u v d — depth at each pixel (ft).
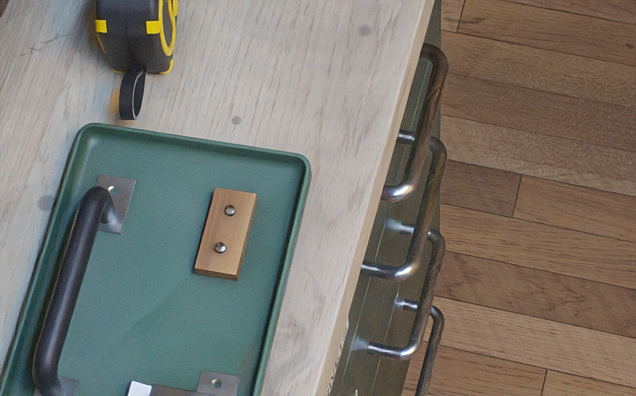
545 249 6.155
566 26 6.574
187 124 3.235
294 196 3.138
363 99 3.237
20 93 3.287
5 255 3.132
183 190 3.157
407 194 3.531
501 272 6.124
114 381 2.994
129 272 3.088
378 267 3.921
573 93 6.436
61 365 3.014
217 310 3.044
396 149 4.143
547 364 5.956
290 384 2.987
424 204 3.987
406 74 3.284
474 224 6.216
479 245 6.177
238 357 3.001
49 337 2.894
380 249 4.244
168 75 3.286
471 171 6.314
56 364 2.893
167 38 3.225
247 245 3.098
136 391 2.948
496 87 6.469
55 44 3.333
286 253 3.045
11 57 3.326
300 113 3.231
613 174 6.275
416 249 3.936
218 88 3.267
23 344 3.023
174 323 3.037
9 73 3.309
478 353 5.992
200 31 3.327
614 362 5.945
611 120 6.374
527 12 6.613
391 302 4.737
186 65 3.294
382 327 4.646
